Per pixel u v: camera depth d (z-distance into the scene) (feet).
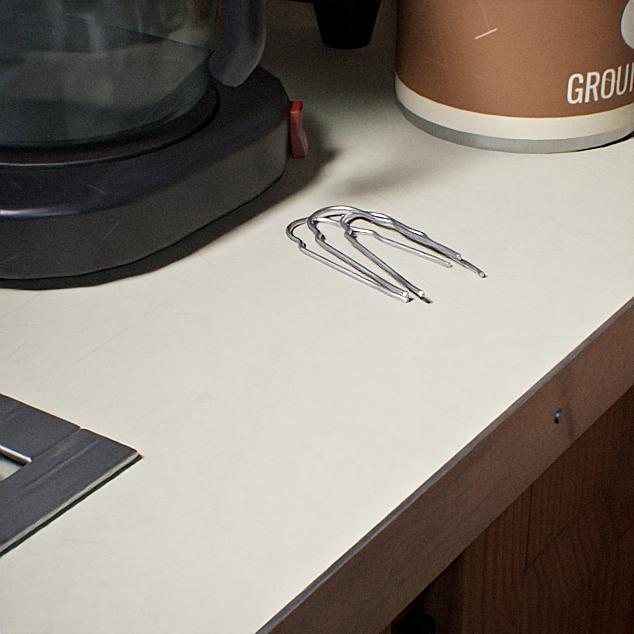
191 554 1.531
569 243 2.127
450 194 2.266
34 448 1.669
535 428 1.824
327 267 2.066
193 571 1.508
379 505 1.602
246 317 1.947
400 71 2.494
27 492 1.599
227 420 1.742
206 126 2.168
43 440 1.683
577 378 1.889
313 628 1.502
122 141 2.096
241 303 1.979
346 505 1.602
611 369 1.977
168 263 2.076
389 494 1.619
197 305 1.974
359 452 1.686
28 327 1.925
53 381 1.814
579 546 2.325
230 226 2.174
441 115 2.418
